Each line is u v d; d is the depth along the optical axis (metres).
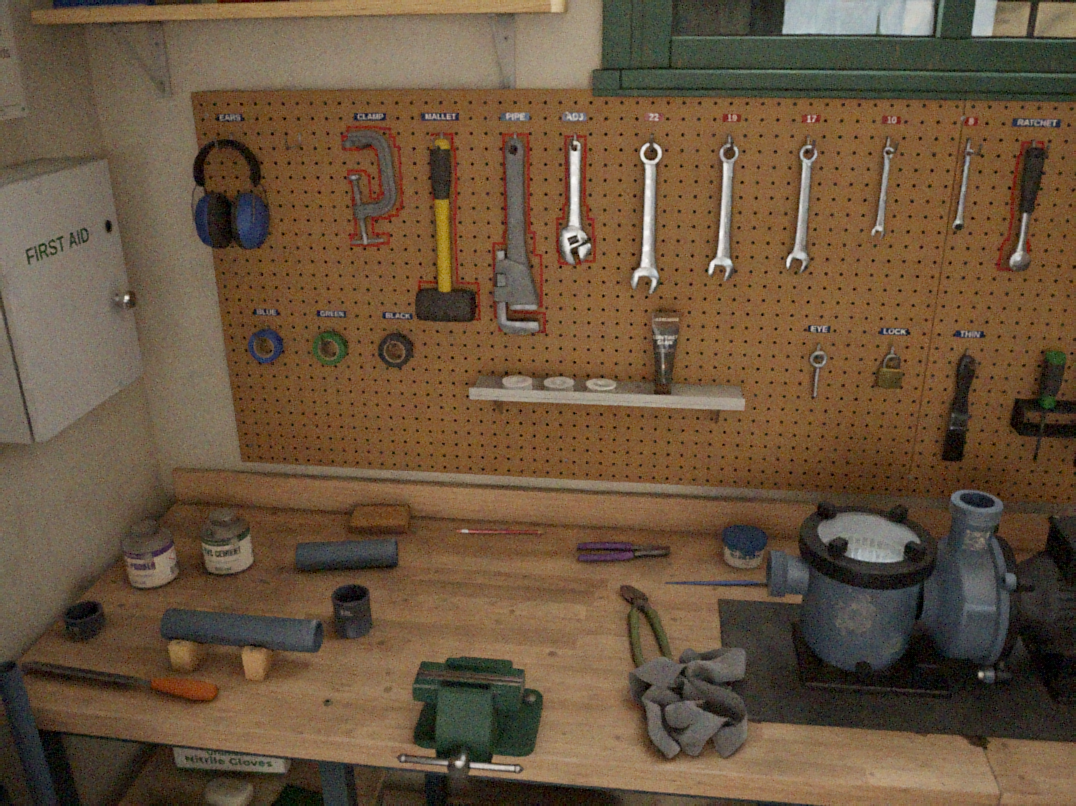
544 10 1.330
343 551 1.686
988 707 1.336
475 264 1.673
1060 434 1.597
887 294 1.595
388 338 1.718
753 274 1.613
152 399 1.898
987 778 1.215
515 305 1.648
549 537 1.806
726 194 1.546
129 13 1.407
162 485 1.972
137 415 1.864
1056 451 1.660
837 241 1.573
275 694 1.389
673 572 1.687
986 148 1.485
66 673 1.409
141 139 1.692
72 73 1.602
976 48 1.459
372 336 1.752
